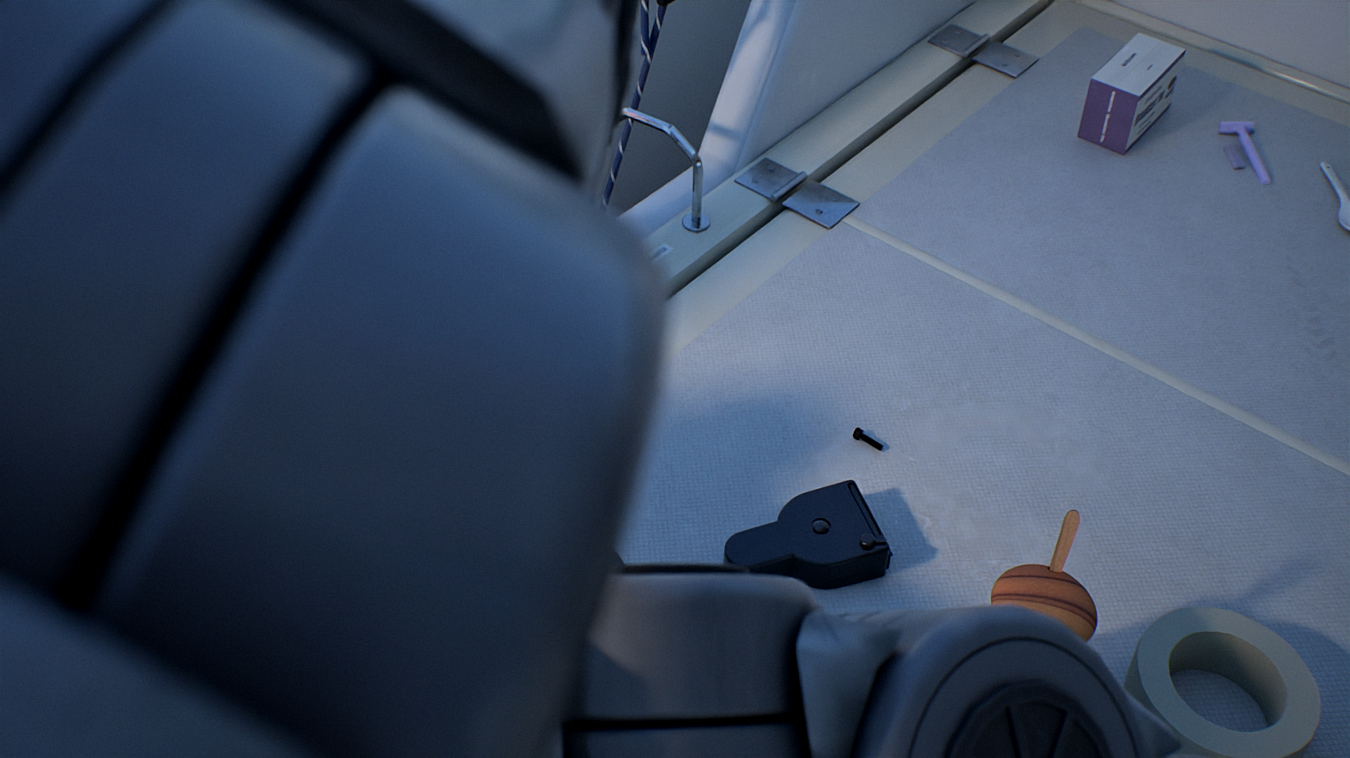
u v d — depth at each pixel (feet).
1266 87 5.640
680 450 4.037
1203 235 4.867
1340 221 4.898
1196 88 5.616
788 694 1.020
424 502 0.253
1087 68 5.721
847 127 5.361
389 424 0.256
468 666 0.248
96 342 0.240
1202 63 5.776
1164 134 5.354
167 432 0.252
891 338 4.425
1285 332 4.480
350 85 0.315
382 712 0.244
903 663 1.039
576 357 0.282
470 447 0.260
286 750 0.214
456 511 0.255
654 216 5.019
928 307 4.544
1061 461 4.029
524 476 0.263
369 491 0.250
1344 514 3.892
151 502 0.238
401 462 0.254
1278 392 4.265
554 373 0.276
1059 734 1.064
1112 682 1.111
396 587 0.246
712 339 4.407
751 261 4.719
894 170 5.145
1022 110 5.467
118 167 0.254
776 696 1.007
